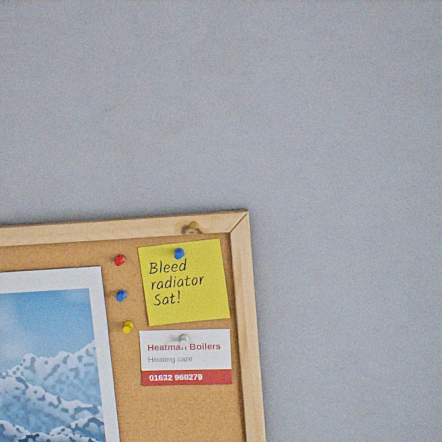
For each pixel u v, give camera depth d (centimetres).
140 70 68.8
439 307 71.4
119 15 67.9
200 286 71.2
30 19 68.5
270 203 70.4
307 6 66.7
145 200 71.1
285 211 70.5
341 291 71.7
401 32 66.7
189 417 74.1
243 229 69.5
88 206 71.6
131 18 67.9
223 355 72.5
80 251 71.5
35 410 74.7
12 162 71.2
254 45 67.7
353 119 68.4
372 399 73.6
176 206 71.1
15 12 68.5
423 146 68.5
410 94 67.7
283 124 68.9
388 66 67.3
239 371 72.8
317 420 74.4
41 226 70.7
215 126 69.3
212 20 67.5
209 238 70.4
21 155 71.0
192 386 73.4
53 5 68.1
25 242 71.0
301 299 72.1
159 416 74.3
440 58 66.9
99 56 68.8
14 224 72.4
